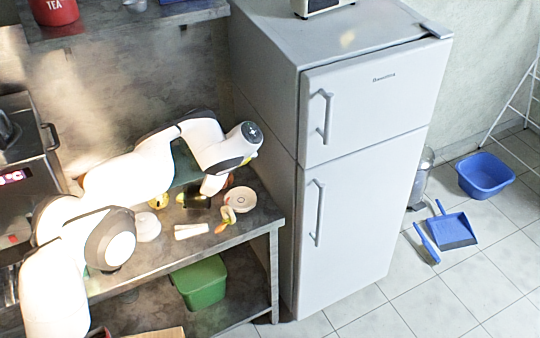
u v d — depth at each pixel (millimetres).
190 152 1916
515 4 2650
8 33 1406
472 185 2905
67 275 870
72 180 1770
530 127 3571
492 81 3041
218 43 1812
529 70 3031
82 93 1643
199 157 1205
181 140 1970
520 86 3277
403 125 1691
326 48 1425
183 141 1967
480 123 3311
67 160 1777
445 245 2719
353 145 1609
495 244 2756
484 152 3128
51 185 1374
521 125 3597
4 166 1262
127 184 936
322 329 2306
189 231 1629
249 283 2237
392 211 2068
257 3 1608
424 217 2869
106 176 914
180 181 1798
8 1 1363
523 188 3107
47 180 1356
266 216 1708
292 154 1593
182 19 1407
